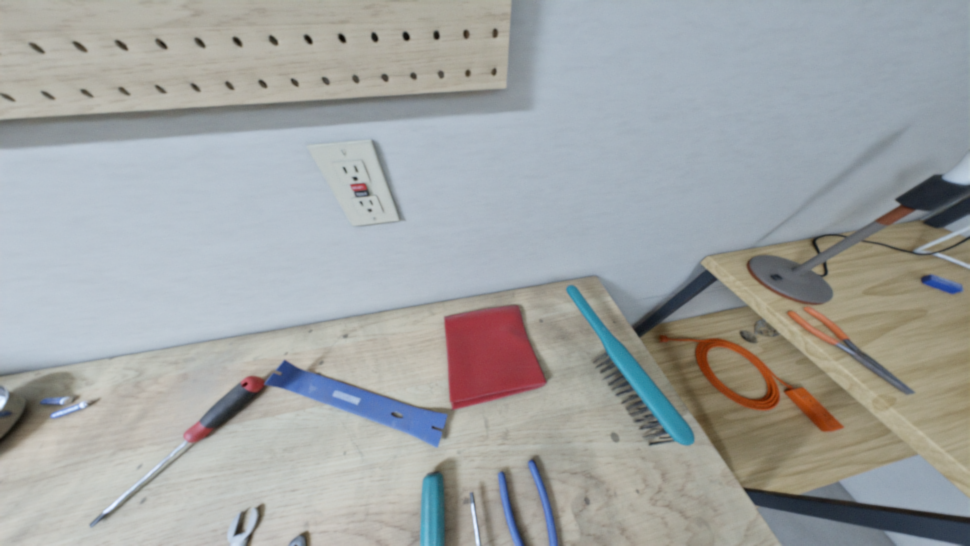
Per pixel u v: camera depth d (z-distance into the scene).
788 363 0.885
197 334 0.450
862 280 0.543
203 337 0.461
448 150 0.276
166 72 0.172
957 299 0.505
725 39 0.244
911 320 0.473
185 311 0.396
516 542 0.275
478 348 0.436
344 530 0.291
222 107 0.209
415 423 0.361
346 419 0.371
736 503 0.302
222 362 0.435
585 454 0.337
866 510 0.428
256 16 0.160
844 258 0.592
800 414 0.774
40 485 0.323
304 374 0.411
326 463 0.335
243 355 0.444
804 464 0.689
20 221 0.247
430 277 0.455
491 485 0.316
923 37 0.283
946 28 0.280
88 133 0.205
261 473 0.328
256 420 0.372
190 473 0.329
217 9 0.155
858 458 0.697
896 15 0.258
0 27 0.144
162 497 0.313
